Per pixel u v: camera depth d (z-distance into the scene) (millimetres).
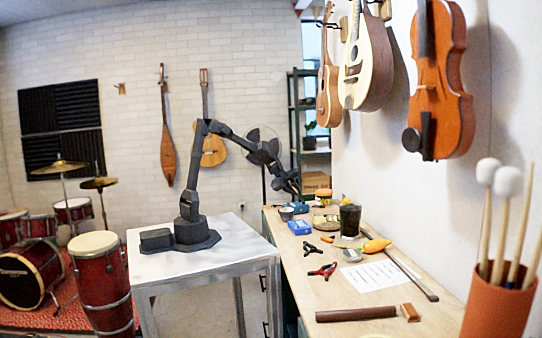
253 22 3072
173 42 3007
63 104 2919
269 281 1031
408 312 668
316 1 3108
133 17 2905
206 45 3056
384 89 889
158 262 960
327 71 1316
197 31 3019
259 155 1289
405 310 679
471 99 544
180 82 3088
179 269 914
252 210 3414
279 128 3297
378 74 869
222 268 939
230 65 3122
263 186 3091
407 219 981
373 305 744
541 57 439
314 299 796
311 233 1242
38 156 2968
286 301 1249
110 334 1510
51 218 2058
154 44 2985
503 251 396
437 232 816
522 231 439
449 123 579
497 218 587
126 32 2923
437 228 816
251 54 3128
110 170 3145
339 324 685
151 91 3065
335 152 1678
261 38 3111
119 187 3188
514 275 449
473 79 631
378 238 1144
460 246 715
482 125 620
